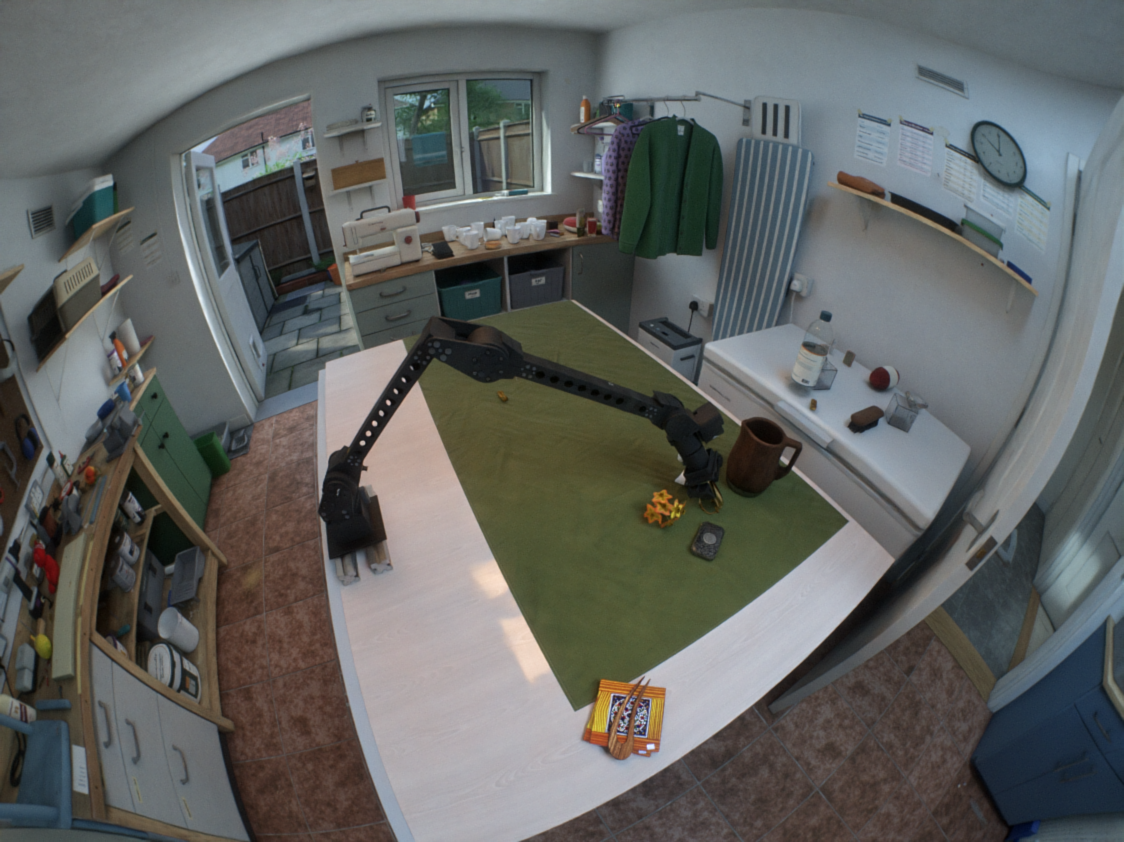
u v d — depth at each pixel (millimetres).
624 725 552
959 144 554
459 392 1271
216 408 2133
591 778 501
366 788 917
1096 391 814
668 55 1439
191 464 1634
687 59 1366
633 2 1099
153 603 1069
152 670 753
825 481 1029
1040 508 1615
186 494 1504
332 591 740
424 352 574
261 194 3807
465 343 555
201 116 964
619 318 2735
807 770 935
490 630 698
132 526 1037
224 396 2128
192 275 1581
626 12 1260
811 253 1391
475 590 760
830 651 1266
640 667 644
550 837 855
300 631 1327
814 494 939
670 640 680
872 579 739
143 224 1136
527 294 2344
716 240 1772
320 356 3037
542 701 600
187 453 1613
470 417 1172
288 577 1508
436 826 425
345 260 2080
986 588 1306
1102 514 569
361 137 1666
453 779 491
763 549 823
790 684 1193
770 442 912
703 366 1363
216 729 835
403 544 837
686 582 771
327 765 951
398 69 1473
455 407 1210
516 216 2457
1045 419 377
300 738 1003
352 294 1783
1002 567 1368
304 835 709
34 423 462
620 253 2397
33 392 445
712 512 906
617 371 1364
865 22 483
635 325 2756
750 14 900
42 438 531
